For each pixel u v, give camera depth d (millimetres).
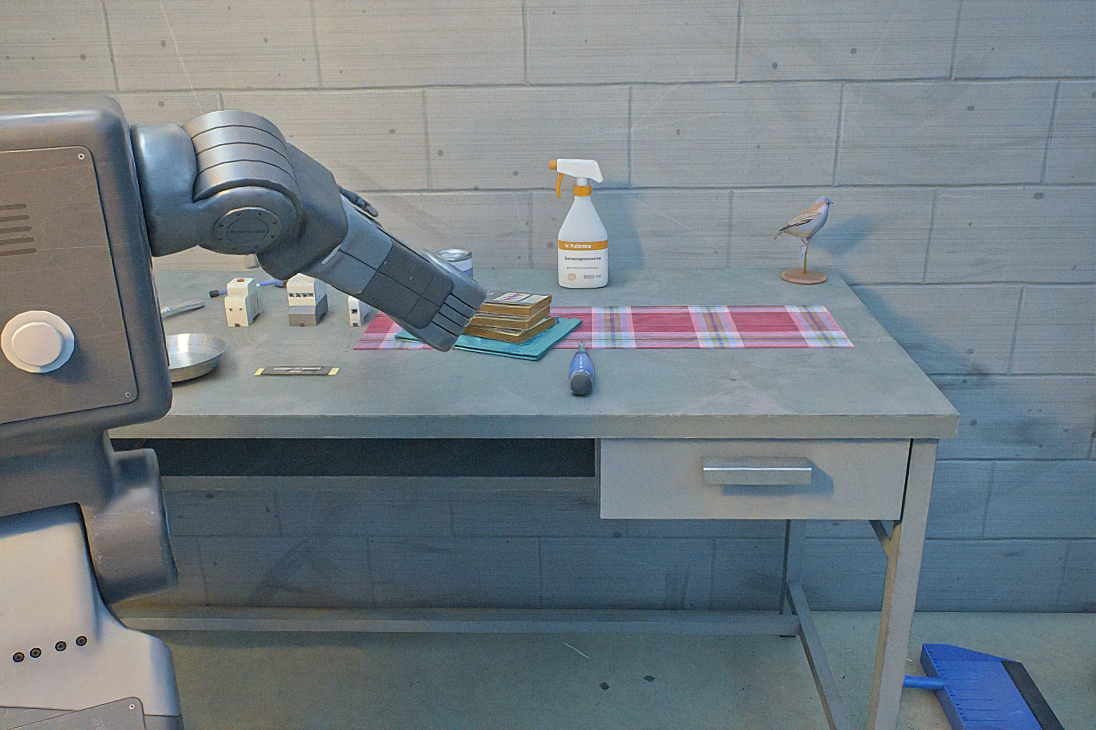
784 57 1783
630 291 1748
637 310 1641
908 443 1257
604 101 1825
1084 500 2101
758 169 1861
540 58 1800
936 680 1926
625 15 1766
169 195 754
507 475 1514
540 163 1872
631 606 2247
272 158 796
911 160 1844
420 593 2256
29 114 660
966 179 1854
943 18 1748
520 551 2203
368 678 2040
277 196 787
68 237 684
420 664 2080
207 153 778
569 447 1603
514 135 1854
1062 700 1941
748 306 1651
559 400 1289
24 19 1808
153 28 1805
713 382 1339
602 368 1395
